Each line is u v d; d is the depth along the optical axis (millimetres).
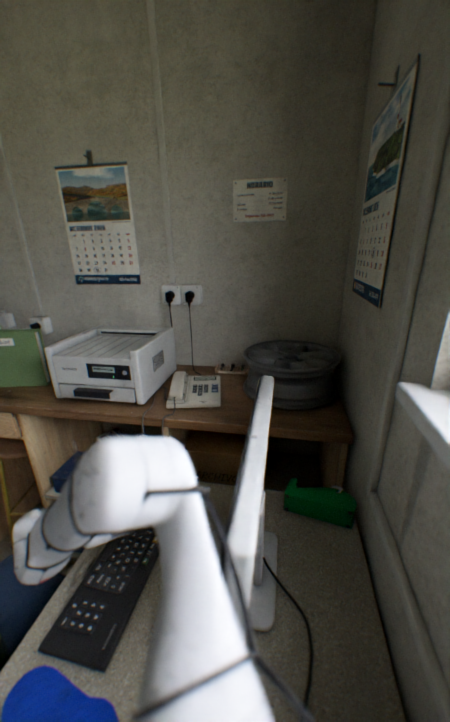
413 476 519
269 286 1286
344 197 1124
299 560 726
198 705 191
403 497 555
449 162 451
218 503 893
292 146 1099
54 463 1349
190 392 1114
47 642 570
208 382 1172
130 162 1216
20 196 1347
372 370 786
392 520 602
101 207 1294
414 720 473
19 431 1187
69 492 309
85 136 1213
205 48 1046
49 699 505
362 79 999
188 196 1221
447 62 439
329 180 1114
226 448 1141
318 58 1001
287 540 776
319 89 1028
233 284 1311
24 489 1750
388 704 495
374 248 798
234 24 1010
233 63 1046
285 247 1221
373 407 762
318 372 1022
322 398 1074
